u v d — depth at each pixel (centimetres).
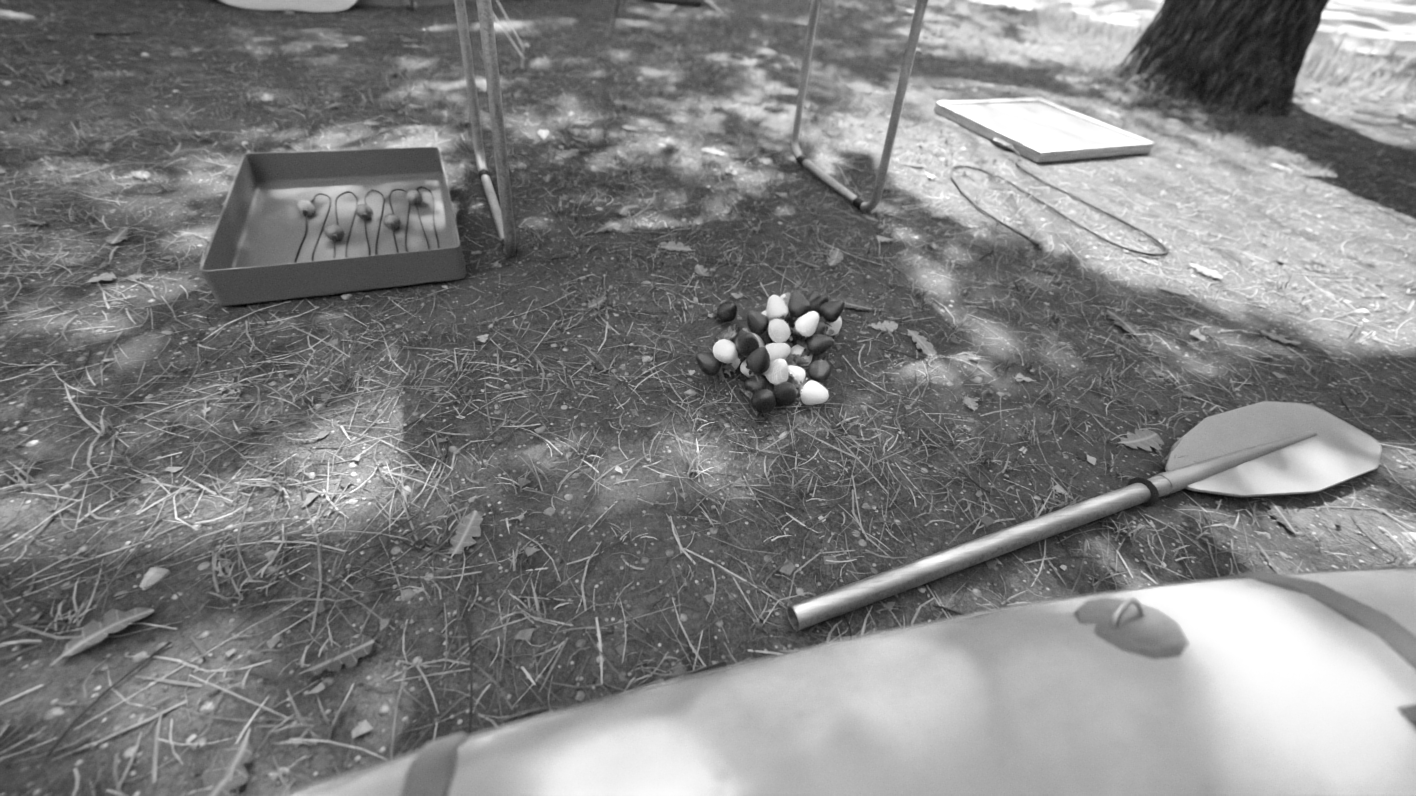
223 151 153.3
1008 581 76.9
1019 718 37.4
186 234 121.5
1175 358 120.0
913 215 162.0
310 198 136.9
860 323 119.5
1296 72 279.4
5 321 97.3
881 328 117.9
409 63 227.9
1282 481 92.4
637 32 306.7
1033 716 37.6
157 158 146.3
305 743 55.7
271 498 76.7
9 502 73.6
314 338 101.2
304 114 176.9
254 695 59.5
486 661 63.6
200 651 61.8
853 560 77.2
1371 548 87.0
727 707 38.4
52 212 123.3
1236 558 83.2
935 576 73.8
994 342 118.6
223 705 58.6
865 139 206.6
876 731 36.3
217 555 68.9
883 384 105.3
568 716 40.6
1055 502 87.9
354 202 137.4
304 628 64.6
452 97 202.6
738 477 86.0
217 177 142.3
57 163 136.2
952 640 44.0
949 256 145.4
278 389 91.4
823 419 96.4
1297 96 311.5
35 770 54.3
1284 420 104.0
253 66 206.0
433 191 145.3
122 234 118.3
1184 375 115.8
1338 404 112.6
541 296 116.6
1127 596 49.1
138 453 80.3
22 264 108.9
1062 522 81.1
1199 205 186.7
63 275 108.1
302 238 123.5
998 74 306.5
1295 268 156.9
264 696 59.4
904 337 117.1
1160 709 38.4
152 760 55.1
